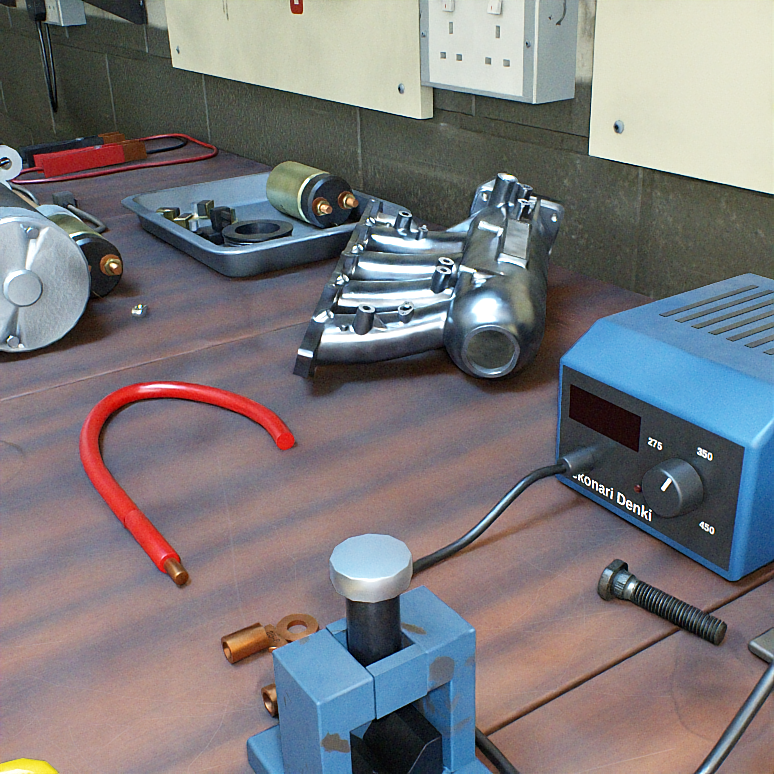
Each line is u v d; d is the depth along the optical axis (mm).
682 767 331
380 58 942
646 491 424
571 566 437
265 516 484
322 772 283
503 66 763
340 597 422
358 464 528
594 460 469
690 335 453
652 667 375
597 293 759
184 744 348
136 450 552
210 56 1260
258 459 537
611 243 776
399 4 894
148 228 956
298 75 1083
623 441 449
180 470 529
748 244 667
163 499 502
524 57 740
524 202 689
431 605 309
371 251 704
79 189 1149
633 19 675
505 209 699
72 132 1926
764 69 601
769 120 607
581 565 437
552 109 790
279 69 1116
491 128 866
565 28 738
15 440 569
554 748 340
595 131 732
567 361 469
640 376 439
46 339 684
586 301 744
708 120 645
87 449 533
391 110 949
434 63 835
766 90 604
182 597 426
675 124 669
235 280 821
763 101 607
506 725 352
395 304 644
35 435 573
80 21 1679
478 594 421
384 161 1019
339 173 1102
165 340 703
